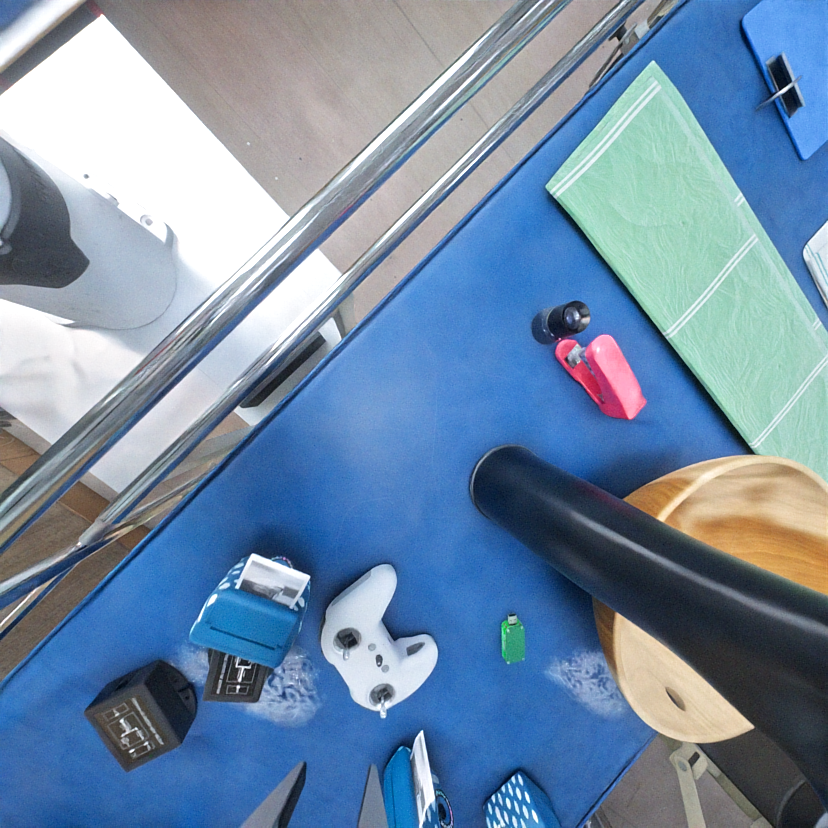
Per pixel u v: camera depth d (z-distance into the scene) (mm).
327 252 964
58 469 165
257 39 872
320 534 311
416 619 339
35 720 277
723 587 119
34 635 581
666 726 274
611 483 370
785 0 348
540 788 401
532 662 378
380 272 1001
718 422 399
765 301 374
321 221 178
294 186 927
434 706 355
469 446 335
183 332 168
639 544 156
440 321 316
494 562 352
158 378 170
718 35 343
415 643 327
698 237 347
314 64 905
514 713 381
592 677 399
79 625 279
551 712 393
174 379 177
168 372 172
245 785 325
